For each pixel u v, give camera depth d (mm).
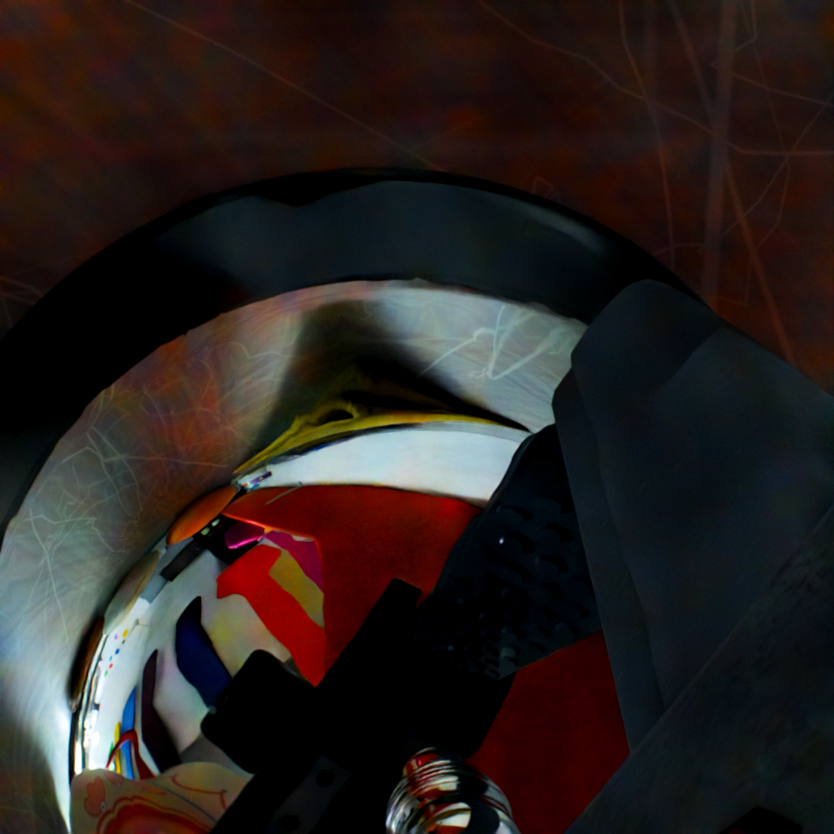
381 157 150
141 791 117
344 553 116
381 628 115
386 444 118
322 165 150
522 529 117
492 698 116
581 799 119
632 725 74
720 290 157
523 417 122
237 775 116
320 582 115
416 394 122
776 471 75
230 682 115
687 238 156
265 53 147
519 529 117
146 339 140
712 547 76
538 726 117
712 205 156
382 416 120
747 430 81
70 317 143
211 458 120
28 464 140
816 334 160
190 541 117
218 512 117
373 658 115
